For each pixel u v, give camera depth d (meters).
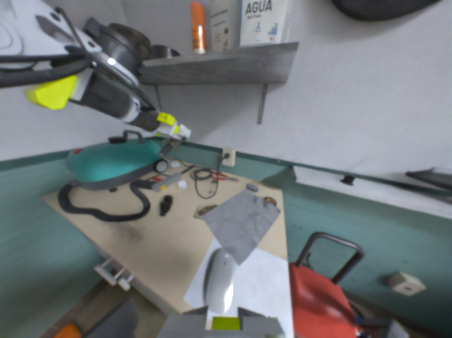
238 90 0.525
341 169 0.495
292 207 0.666
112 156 0.472
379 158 0.433
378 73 0.354
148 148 0.608
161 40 0.569
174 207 0.457
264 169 0.636
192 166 0.753
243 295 0.248
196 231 0.372
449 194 0.400
